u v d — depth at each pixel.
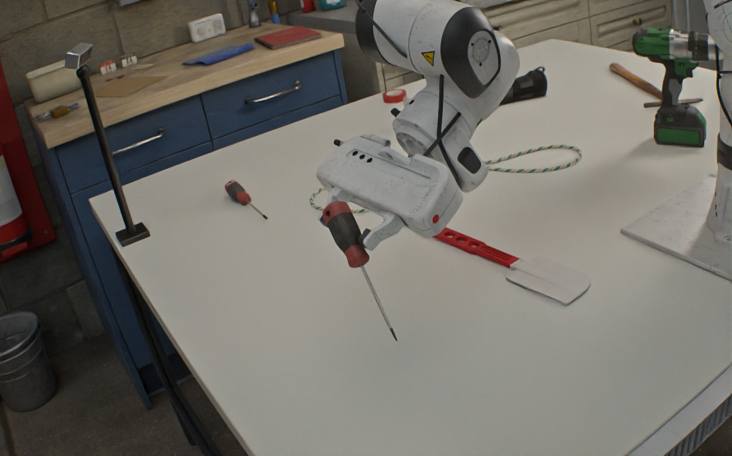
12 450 1.919
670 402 0.716
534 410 0.754
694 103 1.505
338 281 1.073
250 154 1.649
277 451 0.761
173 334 1.009
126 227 1.324
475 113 0.860
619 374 0.777
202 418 1.987
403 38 0.813
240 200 1.375
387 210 0.837
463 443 0.728
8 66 2.032
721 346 0.777
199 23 2.294
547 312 0.913
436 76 0.820
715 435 1.568
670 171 1.218
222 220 1.341
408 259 1.098
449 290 1.001
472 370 0.836
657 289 0.910
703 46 1.197
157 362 1.749
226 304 1.063
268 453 0.759
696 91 1.575
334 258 1.139
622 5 2.676
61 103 1.907
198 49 2.201
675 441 0.667
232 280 1.127
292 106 2.032
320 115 1.827
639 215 1.097
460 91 0.830
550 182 1.258
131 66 2.179
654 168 1.240
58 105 1.892
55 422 2.037
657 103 1.494
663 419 0.696
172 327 1.026
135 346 1.969
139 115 1.790
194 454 1.849
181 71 1.939
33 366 2.068
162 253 1.256
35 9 2.027
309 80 2.038
